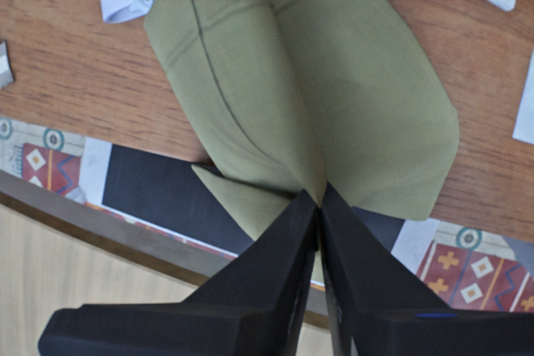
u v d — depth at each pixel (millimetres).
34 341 268
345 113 153
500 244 1127
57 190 1236
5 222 241
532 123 217
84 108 247
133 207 939
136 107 244
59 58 240
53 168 1216
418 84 153
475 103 220
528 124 218
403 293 75
